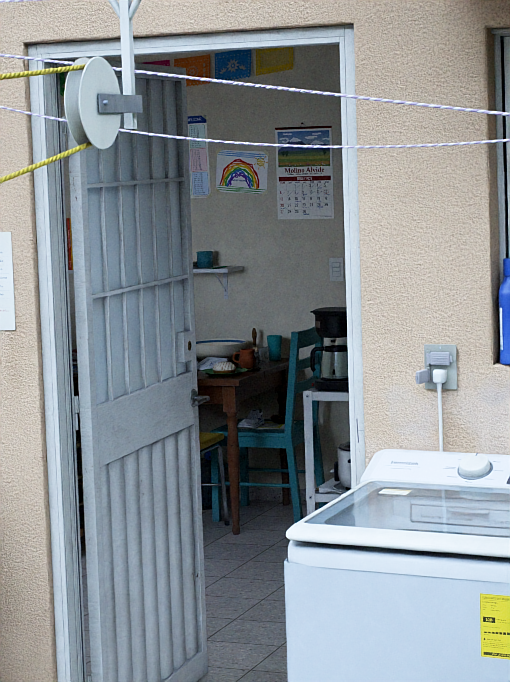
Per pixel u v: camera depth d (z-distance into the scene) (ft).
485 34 14.107
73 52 15.542
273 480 29.163
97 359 16.776
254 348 28.694
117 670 17.168
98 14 15.335
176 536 18.710
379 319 14.708
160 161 18.336
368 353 14.780
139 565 17.706
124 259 17.257
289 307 28.693
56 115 15.932
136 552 17.628
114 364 17.176
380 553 12.436
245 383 26.450
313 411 28.182
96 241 16.741
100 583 16.671
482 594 12.090
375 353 14.757
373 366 14.777
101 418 16.681
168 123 18.553
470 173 14.271
